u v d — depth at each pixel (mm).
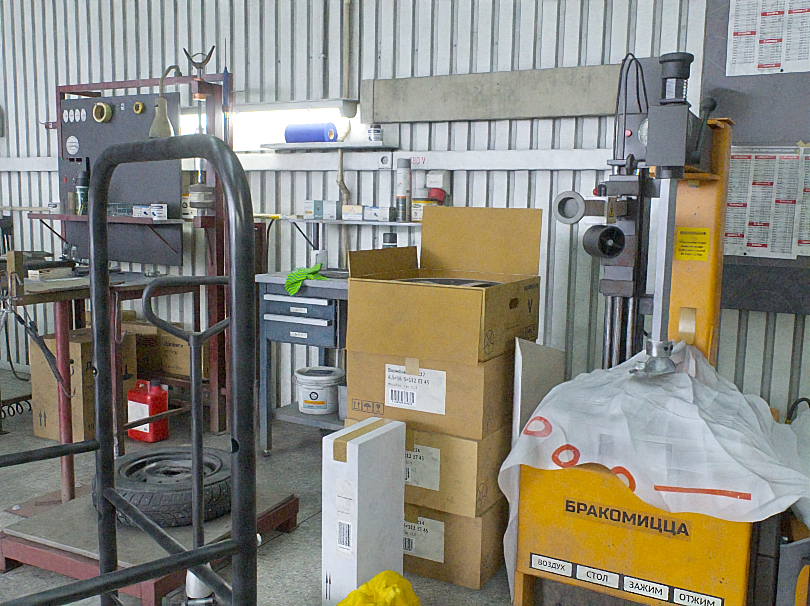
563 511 1946
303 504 3124
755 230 3011
